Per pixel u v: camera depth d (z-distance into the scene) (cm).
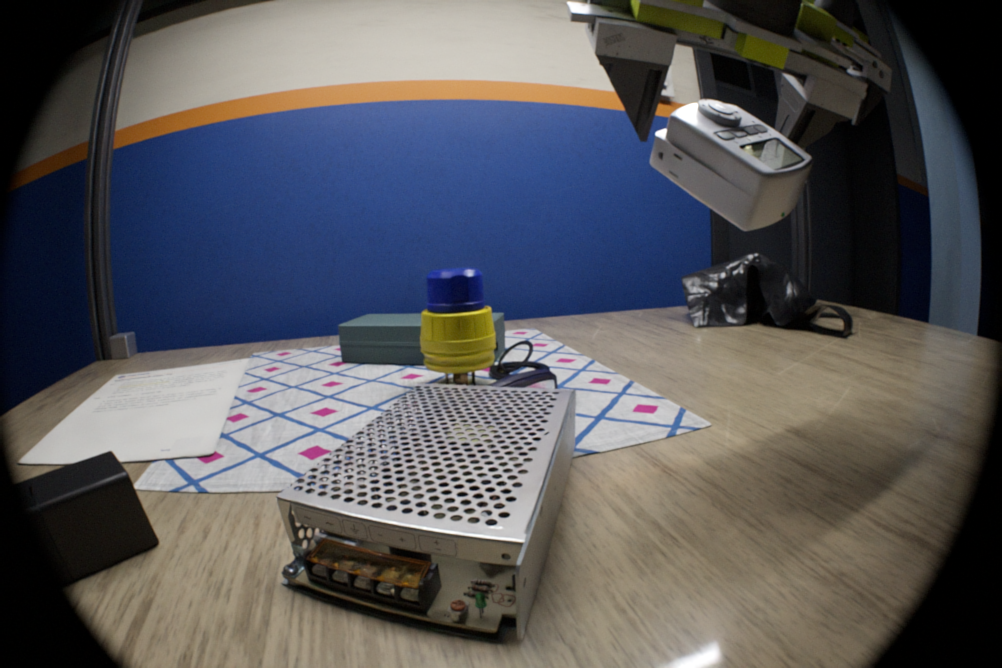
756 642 10.8
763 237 125.0
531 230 84.4
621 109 84.7
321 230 75.3
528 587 13.7
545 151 82.5
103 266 52.3
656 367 44.6
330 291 77.4
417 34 72.7
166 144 64.2
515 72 78.5
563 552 18.1
